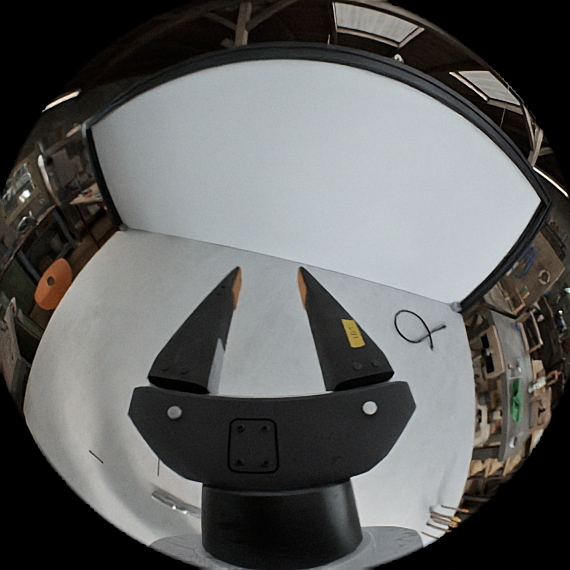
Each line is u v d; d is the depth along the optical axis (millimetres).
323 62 187
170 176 494
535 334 1054
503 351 387
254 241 655
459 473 168
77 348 340
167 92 252
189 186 519
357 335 97
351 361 81
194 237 712
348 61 157
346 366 79
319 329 109
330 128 316
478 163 220
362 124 287
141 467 197
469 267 454
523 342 395
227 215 588
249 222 593
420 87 149
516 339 417
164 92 250
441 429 307
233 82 249
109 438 213
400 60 832
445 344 499
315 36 1025
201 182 501
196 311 111
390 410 55
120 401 300
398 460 271
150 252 657
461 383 396
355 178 398
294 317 539
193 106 300
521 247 255
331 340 96
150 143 390
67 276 687
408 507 147
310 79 229
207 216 609
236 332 492
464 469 170
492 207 274
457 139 211
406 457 273
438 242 444
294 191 472
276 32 954
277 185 468
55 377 229
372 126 283
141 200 598
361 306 583
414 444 295
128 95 203
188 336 90
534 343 982
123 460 187
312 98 267
